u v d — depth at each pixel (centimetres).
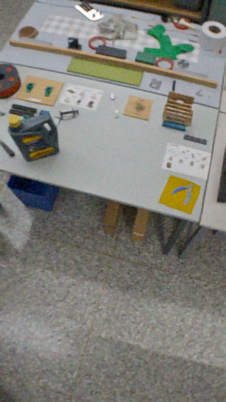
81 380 188.7
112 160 161.0
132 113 171.8
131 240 225.6
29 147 149.6
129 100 175.3
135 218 232.1
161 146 164.9
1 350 194.3
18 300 207.5
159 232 228.3
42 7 208.6
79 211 233.4
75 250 222.0
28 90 176.3
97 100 175.8
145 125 169.8
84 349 196.4
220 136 170.6
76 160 160.7
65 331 200.5
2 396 182.7
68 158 161.0
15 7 324.9
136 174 158.2
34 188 239.5
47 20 202.7
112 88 179.5
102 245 223.8
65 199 236.9
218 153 166.3
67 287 211.8
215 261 220.5
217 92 180.3
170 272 217.1
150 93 178.6
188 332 201.5
